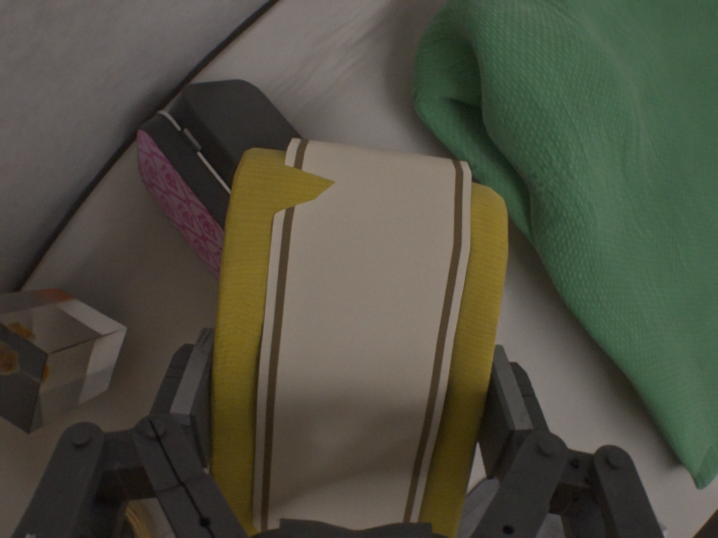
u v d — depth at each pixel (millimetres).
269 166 122
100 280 229
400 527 89
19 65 136
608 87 185
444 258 122
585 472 106
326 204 122
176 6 188
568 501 106
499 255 124
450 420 131
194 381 117
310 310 124
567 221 197
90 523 93
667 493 252
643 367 204
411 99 236
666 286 225
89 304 229
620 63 200
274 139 203
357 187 124
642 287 219
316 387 125
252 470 130
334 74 233
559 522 246
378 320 125
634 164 214
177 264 231
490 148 218
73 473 85
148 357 232
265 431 128
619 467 100
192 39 223
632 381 206
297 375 125
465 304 125
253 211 118
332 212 121
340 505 132
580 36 179
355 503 133
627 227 220
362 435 129
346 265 122
